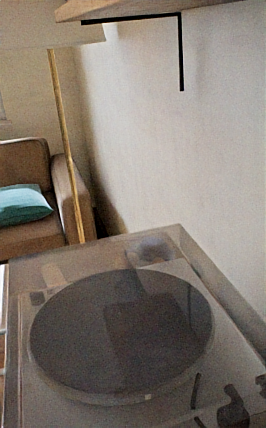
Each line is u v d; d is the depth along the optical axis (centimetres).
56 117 272.6
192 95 82.7
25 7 111.9
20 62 252.8
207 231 89.4
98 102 199.6
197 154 86.3
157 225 132.2
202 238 93.4
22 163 234.6
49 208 206.8
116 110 160.5
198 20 73.2
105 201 246.1
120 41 132.5
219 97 71.1
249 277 73.5
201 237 93.9
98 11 43.6
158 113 107.5
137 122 131.4
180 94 89.2
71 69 262.6
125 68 133.0
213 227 85.6
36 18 112.7
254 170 64.2
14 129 268.5
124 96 142.2
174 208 110.2
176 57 87.2
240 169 68.7
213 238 86.8
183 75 79.4
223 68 67.6
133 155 146.6
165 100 99.9
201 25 72.5
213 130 76.2
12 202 204.3
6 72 253.0
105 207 251.6
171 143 101.8
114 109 164.1
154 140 116.2
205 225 89.9
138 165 141.9
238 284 78.8
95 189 285.8
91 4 42.8
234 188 72.3
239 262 76.4
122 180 177.4
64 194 196.8
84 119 268.8
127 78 133.0
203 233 92.1
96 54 179.4
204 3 49.7
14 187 221.4
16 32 114.5
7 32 115.6
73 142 282.7
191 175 92.4
